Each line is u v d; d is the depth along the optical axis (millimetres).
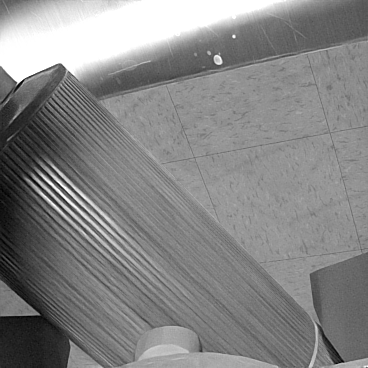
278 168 1516
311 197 1534
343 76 1359
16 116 151
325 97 1395
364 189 1486
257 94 1432
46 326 181
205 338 170
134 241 162
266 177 1536
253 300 178
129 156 167
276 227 1603
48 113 155
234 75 1423
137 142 176
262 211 1589
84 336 171
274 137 1477
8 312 2028
